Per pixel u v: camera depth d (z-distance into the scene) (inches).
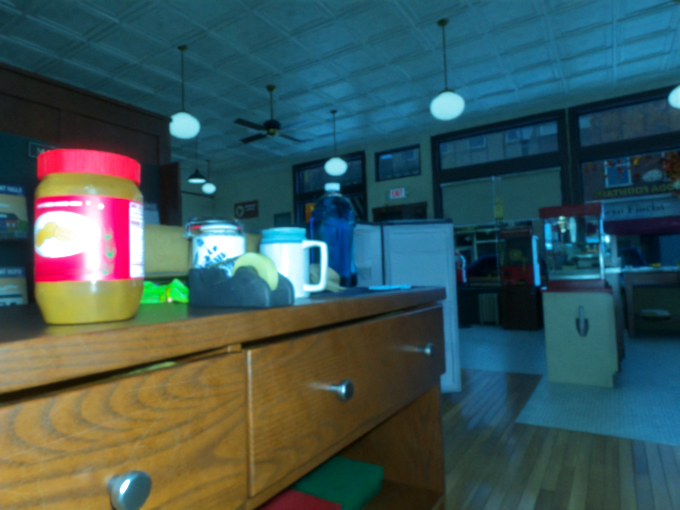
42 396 12.77
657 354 177.48
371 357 29.25
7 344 11.95
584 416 108.00
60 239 16.10
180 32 182.30
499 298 286.44
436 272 128.04
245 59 206.23
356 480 40.00
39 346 12.54
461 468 82.21
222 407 18.13
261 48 196.64
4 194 81.20
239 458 18.76
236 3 164.23
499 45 201.56
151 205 107.21
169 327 16.21
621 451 87.14
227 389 18.42
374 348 29.69
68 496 12.95
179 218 106.04
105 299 16.55
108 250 16.67
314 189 394.58
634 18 182.74
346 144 346.50
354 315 27.69
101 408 13.92
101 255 16.50
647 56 217.55
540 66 223.56
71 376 13.25
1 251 80.84
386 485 43.14
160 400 15.72
